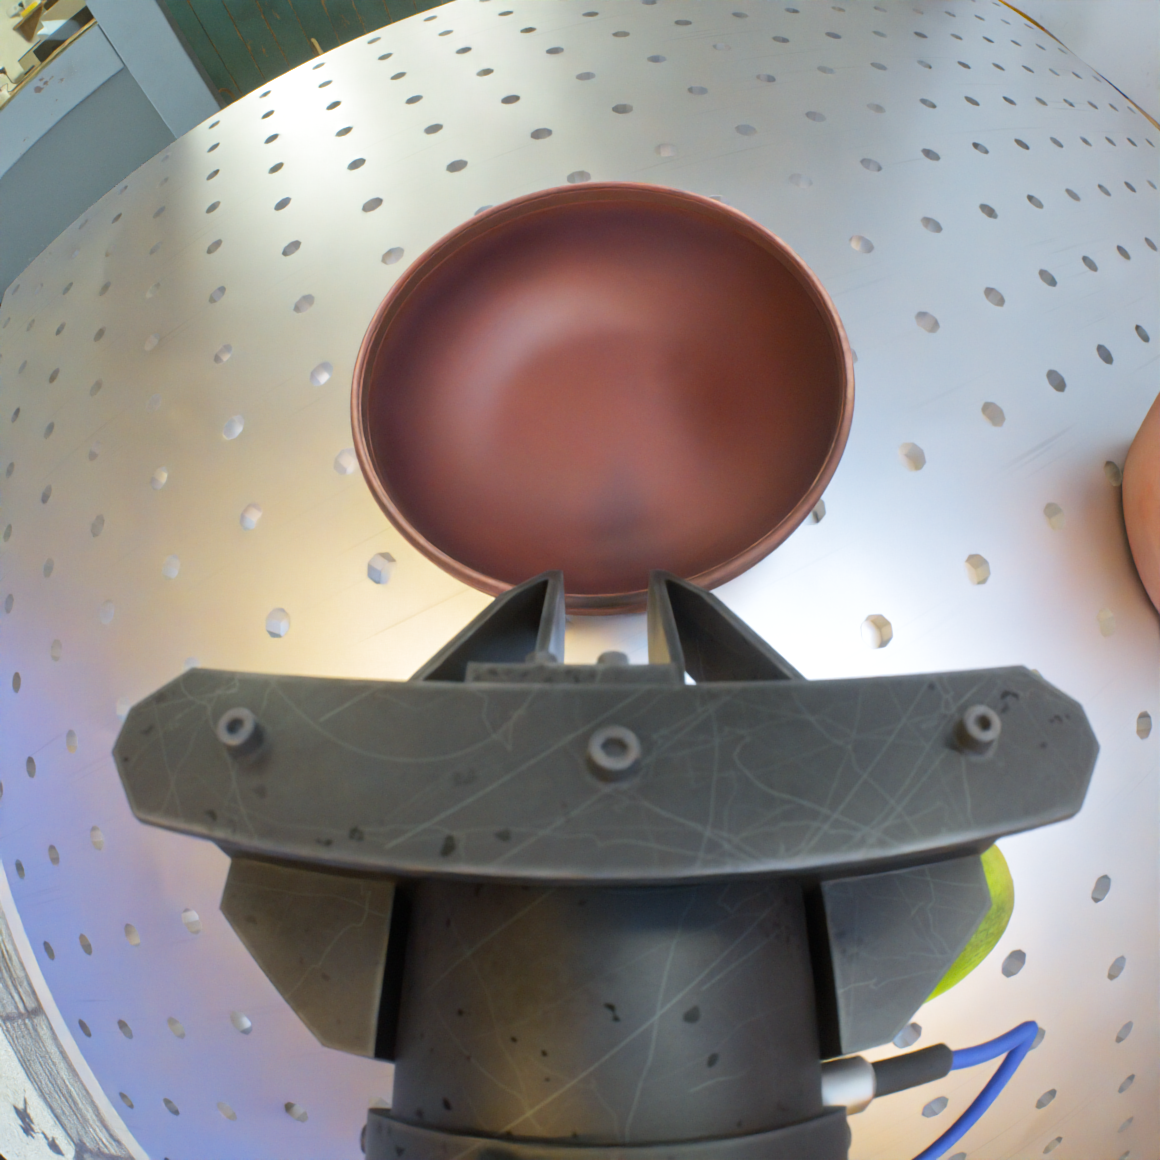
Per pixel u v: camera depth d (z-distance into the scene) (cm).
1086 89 30.0
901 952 6.6
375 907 7.4
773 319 21.4
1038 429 22.3
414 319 21.5
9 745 23.5
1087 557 20.7
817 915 7.5
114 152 47.9
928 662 20.6
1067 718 5.6
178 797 5.1
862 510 22.3
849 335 24.2
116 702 23.4
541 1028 5.1
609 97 30.1
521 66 32.2
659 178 27.6
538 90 31.0
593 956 5.6
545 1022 5.1
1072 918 16.9
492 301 23.4
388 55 35.5
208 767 5.4
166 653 23.7
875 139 27.7
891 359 23.8
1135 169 26.8
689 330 23.5
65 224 51.7
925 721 5.8
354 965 6.7
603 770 5.4
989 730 5.4
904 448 23.3
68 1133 80.7
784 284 20.2
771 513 19.5
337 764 5.6
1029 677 6.1
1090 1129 12.2
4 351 32.9
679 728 5.9
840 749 5.6
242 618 23.7
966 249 25.1
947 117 28.2
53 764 22.9
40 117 34.1
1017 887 17.8
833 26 32.0
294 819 5.1
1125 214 25.4
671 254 22.6
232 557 24.5
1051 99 29.2
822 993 6.8
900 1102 15.7
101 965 19.9
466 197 28.5
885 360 23.8
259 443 25.8
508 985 5.5
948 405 23.0
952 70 30.0
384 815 5.2
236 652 23.3
